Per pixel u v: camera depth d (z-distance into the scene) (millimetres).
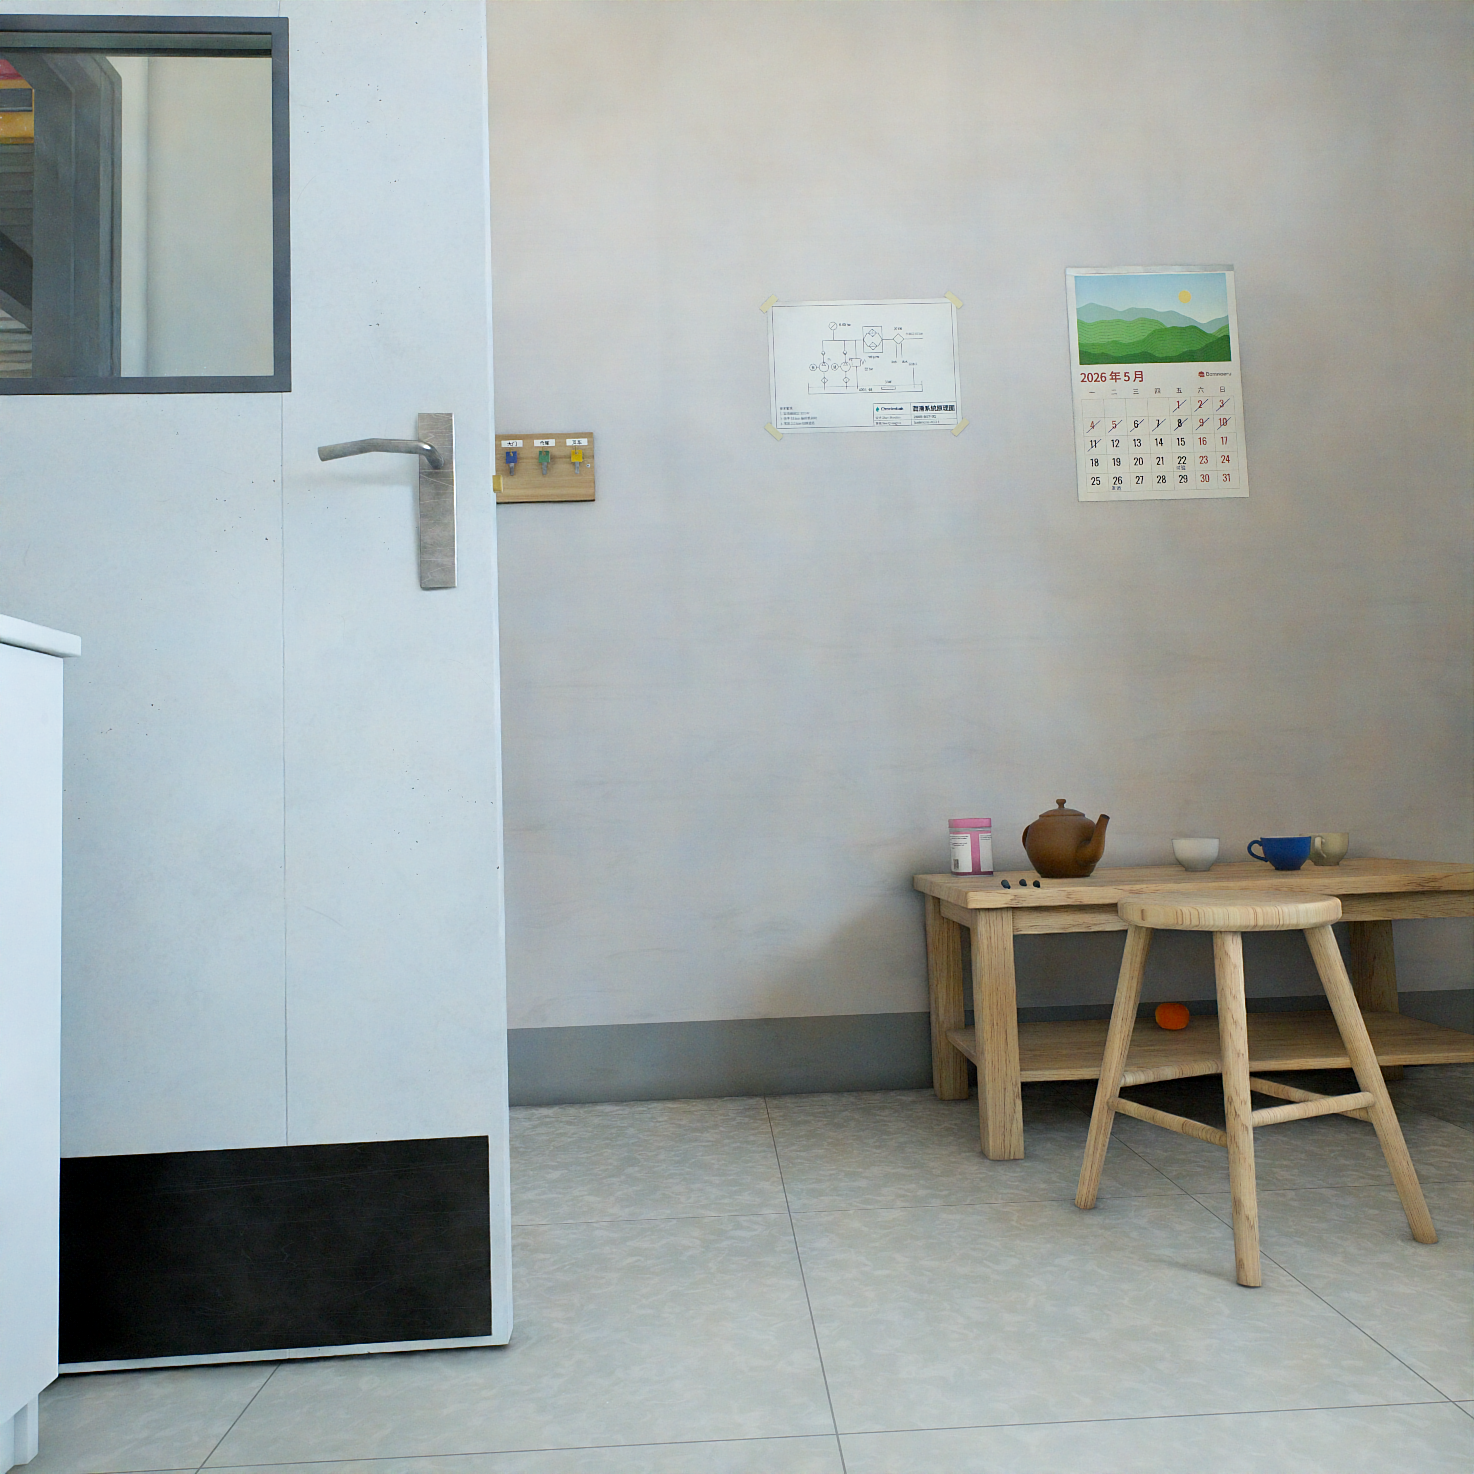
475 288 1357
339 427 1335
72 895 1276
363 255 1352
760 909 2403
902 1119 2157
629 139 2518
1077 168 2544
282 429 1331
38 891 1092
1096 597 2474
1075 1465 1015
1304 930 1562
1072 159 2545
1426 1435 1043
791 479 2473
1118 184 2544
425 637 1323
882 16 2557
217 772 1296
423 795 1309
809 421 2482
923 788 2432
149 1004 1273
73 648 1146
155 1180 1258
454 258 1358
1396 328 2539
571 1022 2375
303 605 1317
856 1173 1848
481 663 1325
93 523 1308
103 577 1304
